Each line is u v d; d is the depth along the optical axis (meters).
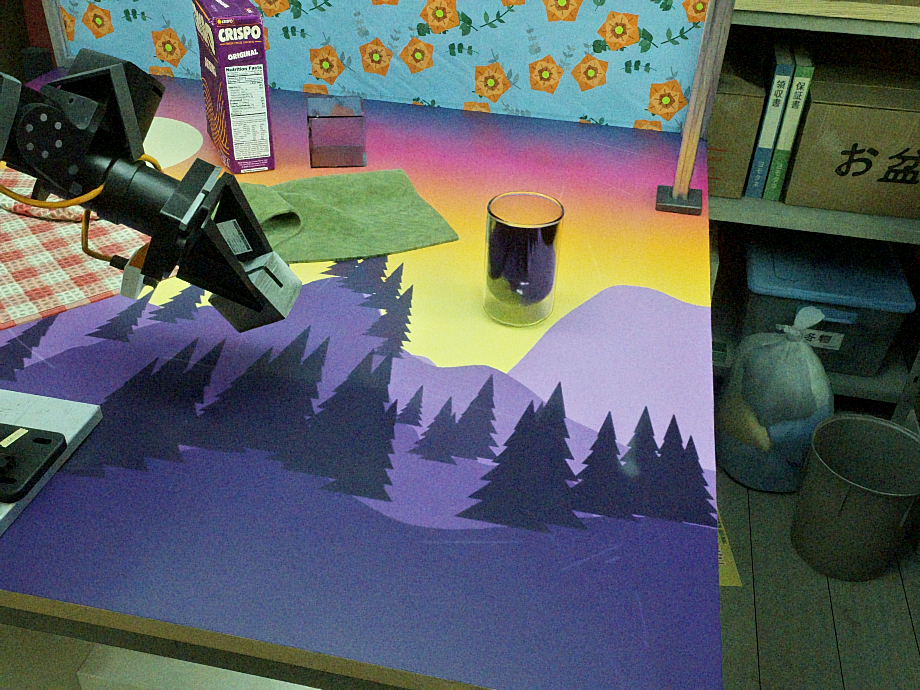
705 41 1.090
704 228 1.166
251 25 1.149
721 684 0.616
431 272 1.053
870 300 2.123
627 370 0.907
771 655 1.722
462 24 1.409
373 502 0.745
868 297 2.138
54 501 0.735
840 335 2.197
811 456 1.827
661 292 1.033
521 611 0.659
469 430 0.823
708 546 0.718
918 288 2.537
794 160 2.012
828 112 1.929
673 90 1.398
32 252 1.054
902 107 1.897
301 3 1.444
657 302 1.015
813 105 1.930
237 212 0.823
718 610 0.667
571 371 0.903
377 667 0.621
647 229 1.159
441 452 0.797
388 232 1.121
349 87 1.507
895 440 1.883
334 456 0.789
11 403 0.809
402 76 1.477
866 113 1.914
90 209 0.776
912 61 2.215
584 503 0.752
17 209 1.122
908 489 1.876
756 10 1.784
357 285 1.024
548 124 1.445
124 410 0.831
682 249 1.118
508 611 0.659
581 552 0.708
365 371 0.891
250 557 0.693
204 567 0.684
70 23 1.550
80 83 0.757
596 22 1.365
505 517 0.736
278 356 0.907
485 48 1.422
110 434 0.803
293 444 0.800
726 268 2.628
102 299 0.980
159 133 1.360
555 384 0.884
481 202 1.208
